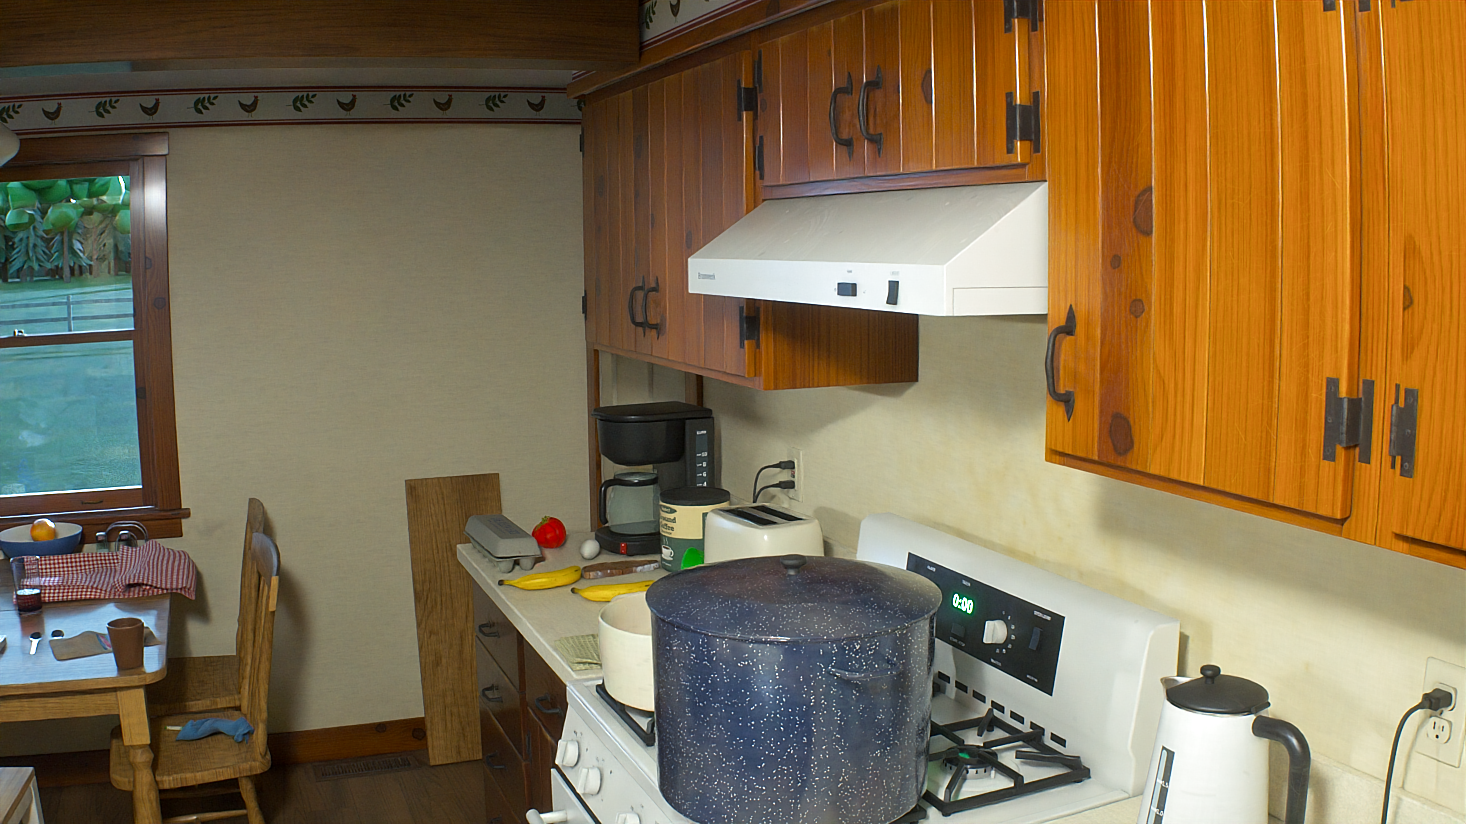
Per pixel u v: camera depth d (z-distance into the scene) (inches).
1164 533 65.43
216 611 146.22
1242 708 49.55
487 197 153.54
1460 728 46.84
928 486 87.84
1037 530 76.22
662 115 95.97
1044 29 53.44
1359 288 38.42
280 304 145.38
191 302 141.27
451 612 154.00
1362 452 38.86
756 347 84.18
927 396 87.31
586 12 94.17
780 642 53.51
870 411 94.94
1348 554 53.38
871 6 67.19
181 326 141.13
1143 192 47.41
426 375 153.19
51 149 131.98
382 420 151.71
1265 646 58.54
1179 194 45.52
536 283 157.20
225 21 84.02
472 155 152.19
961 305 53.49
